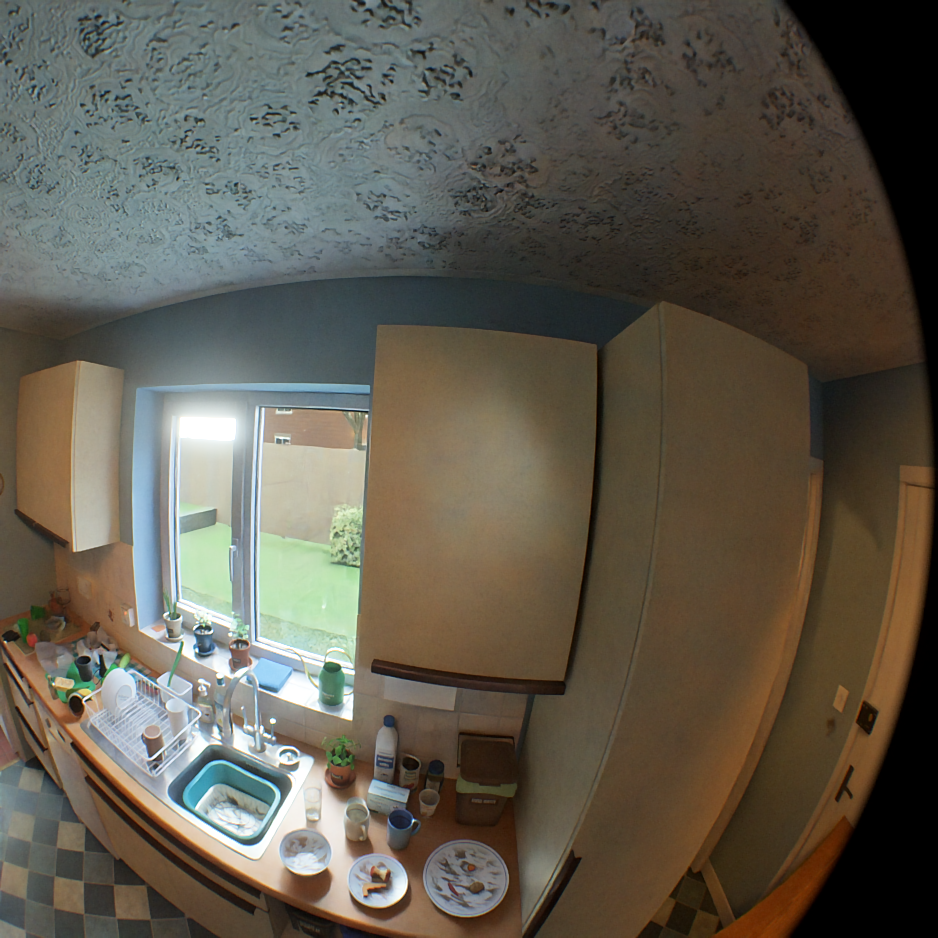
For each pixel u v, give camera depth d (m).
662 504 0.441
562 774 0.642
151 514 1.582
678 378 0.425
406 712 1.152
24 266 0.717
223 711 0.961
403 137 0.532
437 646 0.818
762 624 0.369
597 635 0.635
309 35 0.319
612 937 0.418
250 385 1.315
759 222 0.326
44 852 0.683
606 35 0.218
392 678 1.004
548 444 0.746
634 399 0.554
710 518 0.414
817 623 0.564
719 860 0.636
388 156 0.587
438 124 0.489
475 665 0.797
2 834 0.530
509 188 0.621
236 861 0.687
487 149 0.526
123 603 1.479
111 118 0.365
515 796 0.970
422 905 0.627
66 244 0.709
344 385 1.201
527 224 0.730
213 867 0.684
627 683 0.466
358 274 1.132
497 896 0.616
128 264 0.946
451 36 0.310
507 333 0.760
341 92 0.433
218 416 1.508
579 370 0.722
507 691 0.754
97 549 1.538
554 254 0.824
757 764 0.709
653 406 0.479
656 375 0.466
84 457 1.242
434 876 0.713
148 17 0.209
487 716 1.084
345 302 1.168
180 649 1.392
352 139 0.545
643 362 0.512
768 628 0.362
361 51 0.352
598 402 0.749
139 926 0.684
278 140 0.539
